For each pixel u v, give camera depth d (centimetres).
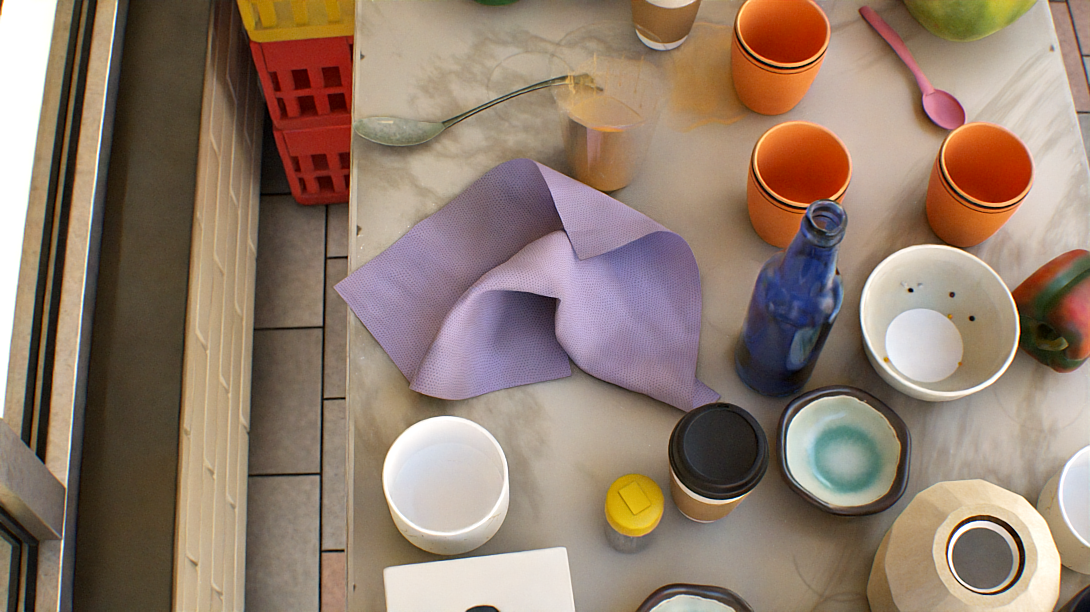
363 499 105.0
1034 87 120.0
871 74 120.2
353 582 102.5
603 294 110.5
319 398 187.4
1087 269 106.6
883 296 109.2
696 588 99.3
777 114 118.2
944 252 107.3
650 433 107.2
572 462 106.3
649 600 99.0
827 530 104.2
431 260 112.4
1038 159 117.0
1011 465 106.2
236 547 172.9
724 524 104.4
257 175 197.6
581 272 109.6
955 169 113.5
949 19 114.6
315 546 179.3
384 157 116.6
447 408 107.9
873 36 121.9
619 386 108.7
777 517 104.6
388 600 94.9
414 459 104.5
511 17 122.3
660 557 103.4
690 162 116.6
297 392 187.7
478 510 104.2
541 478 105.8
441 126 117.1
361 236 113.7
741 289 112.0
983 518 93.2
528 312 111.0
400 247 113.2
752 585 102.5
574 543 103.8
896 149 117.3
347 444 106.8
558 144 117.2
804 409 105.5
